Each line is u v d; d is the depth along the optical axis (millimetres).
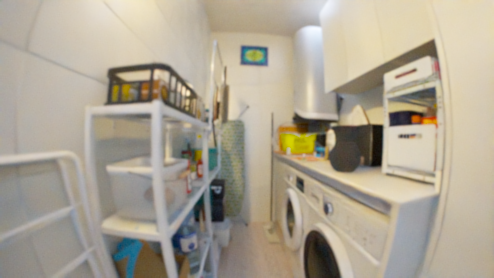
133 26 499
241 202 1957
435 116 454
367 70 857
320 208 798
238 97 2069
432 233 363
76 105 308
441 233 333
